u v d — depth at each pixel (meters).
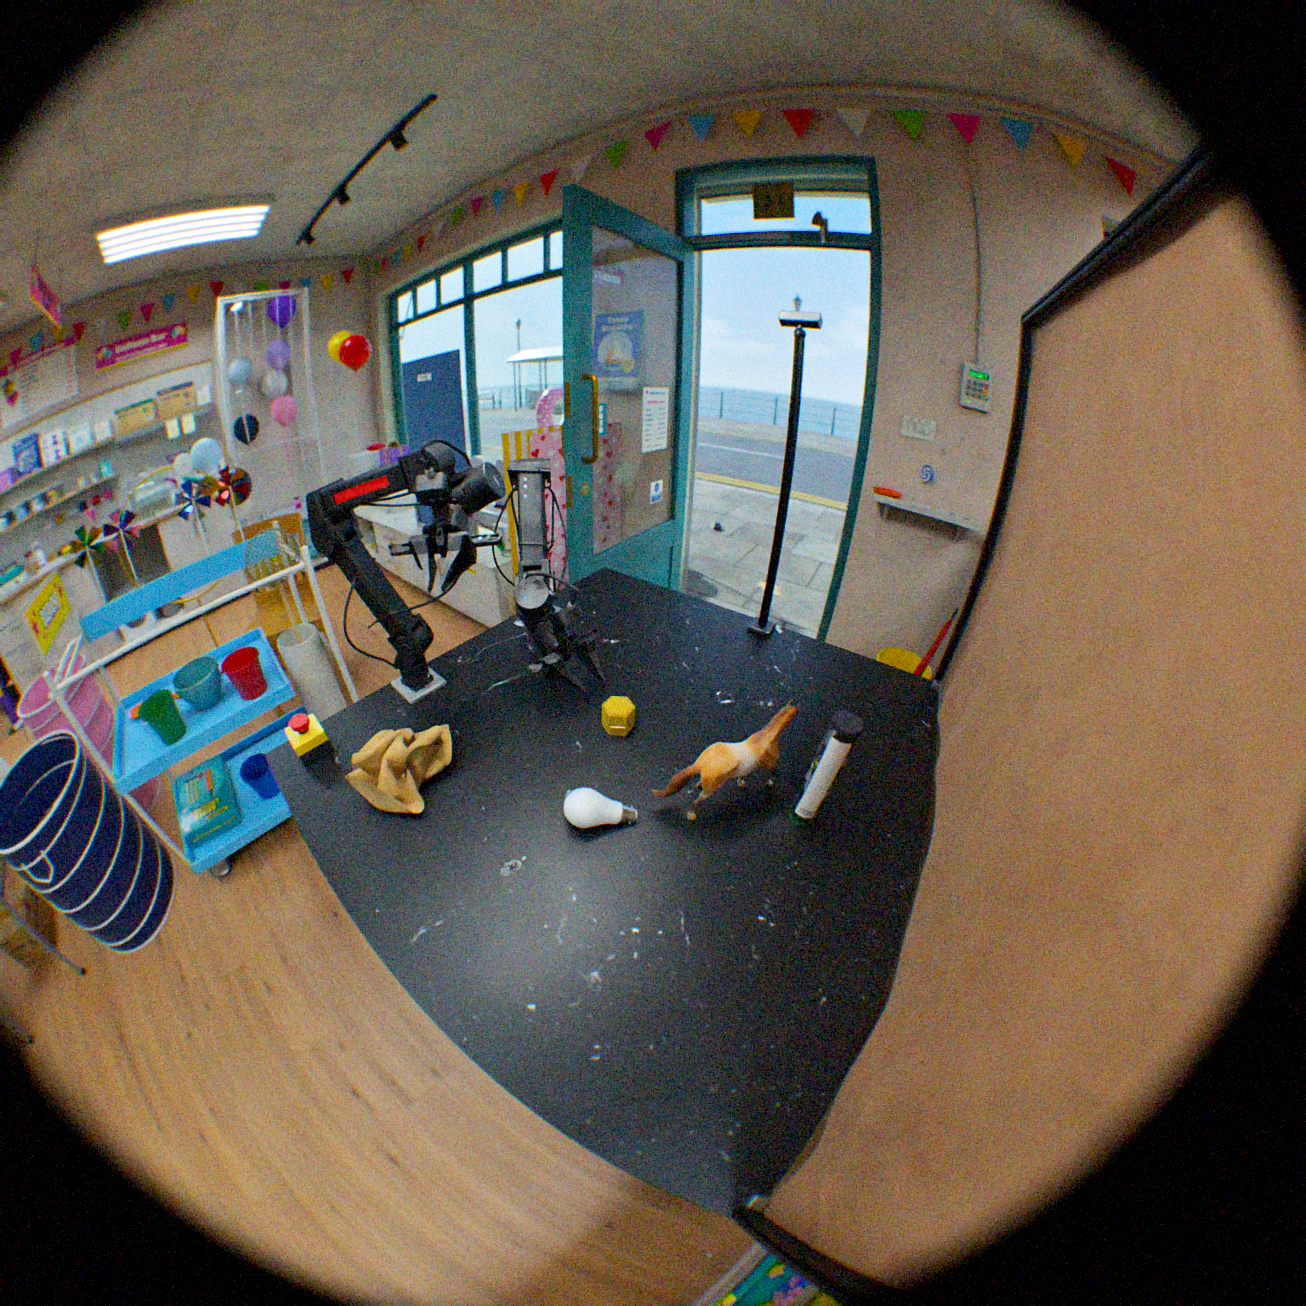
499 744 0.715
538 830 0.564
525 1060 0.272
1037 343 0.410
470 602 2.383
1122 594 0.188
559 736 0.737
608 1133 0.194
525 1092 0.236
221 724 0.865
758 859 0.510
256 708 0.959
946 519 1.275
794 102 0.882
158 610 2.322
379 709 0.773
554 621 0.734
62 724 0.642
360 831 0.526
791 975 0.351
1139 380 0.144
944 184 0.764
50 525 1.308
